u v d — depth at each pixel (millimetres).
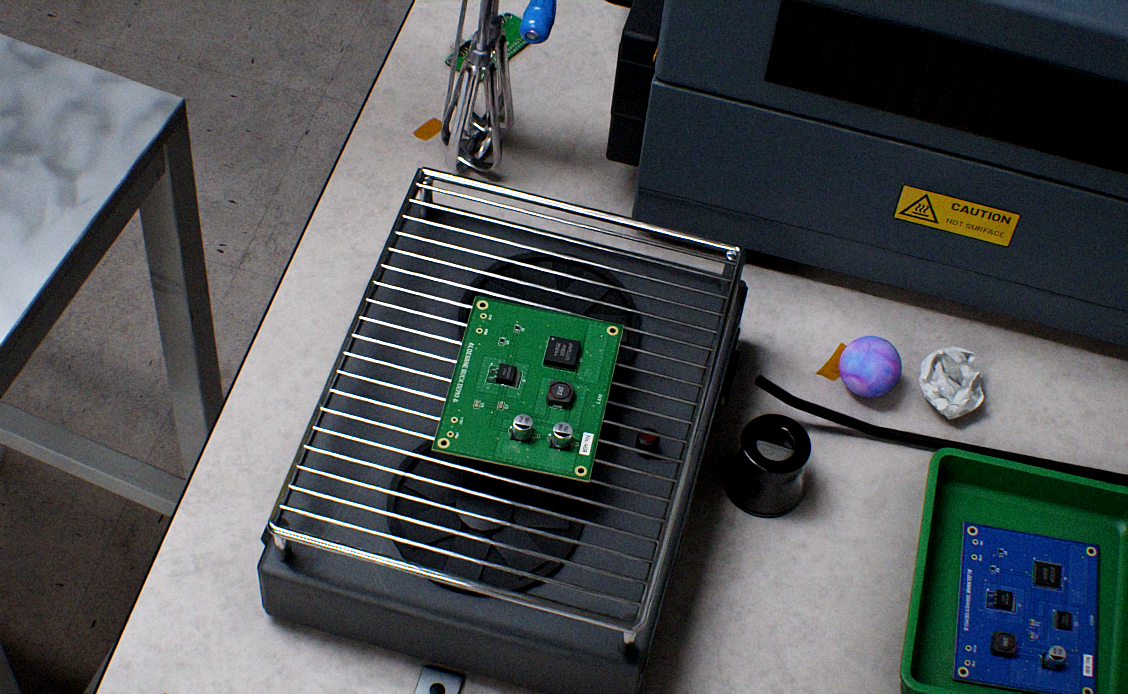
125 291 2204
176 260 1459
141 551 1993
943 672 967
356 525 896
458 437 929
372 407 979
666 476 967
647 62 1053
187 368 1581
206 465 1015
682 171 1078
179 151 1378
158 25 2480
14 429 1832
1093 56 928
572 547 932
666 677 958
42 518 2007
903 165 1027
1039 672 967
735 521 1019
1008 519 1028
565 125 1188
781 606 988
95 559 1982
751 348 1091
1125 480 1044
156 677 935
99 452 1824
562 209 1030
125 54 2443
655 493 960
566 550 931
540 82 1210
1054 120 969
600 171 1167
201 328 1551
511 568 888
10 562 1970
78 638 1922
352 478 952
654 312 1031
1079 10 916
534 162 1167
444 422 934
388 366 956
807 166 1048
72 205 1284
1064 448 1064
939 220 1052
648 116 1051
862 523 1023
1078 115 962
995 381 1090
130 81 1360
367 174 1151
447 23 1237
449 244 1006
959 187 1028
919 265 1087
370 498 945
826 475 1041
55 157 1310
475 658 927
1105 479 1046
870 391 1056
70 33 2461
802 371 1084
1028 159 997
